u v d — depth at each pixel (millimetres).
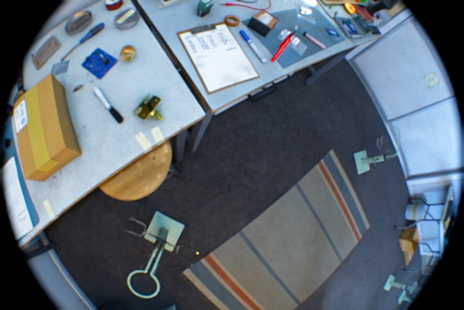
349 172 1660
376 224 1693
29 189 326
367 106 1885
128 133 425
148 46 465
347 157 1677
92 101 409
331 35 658
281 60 560
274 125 1520
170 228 1222
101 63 423
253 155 1441
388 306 1668
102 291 1006
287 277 1366
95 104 411
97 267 1037
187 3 518
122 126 423
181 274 1189
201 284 1207
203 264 1236
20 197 309
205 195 1317
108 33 439
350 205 1611
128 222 1160
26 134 275
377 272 1639
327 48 637
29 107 282
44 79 300
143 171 663
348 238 1563
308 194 1507
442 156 1356
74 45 405
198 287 1198
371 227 1667
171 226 1225
